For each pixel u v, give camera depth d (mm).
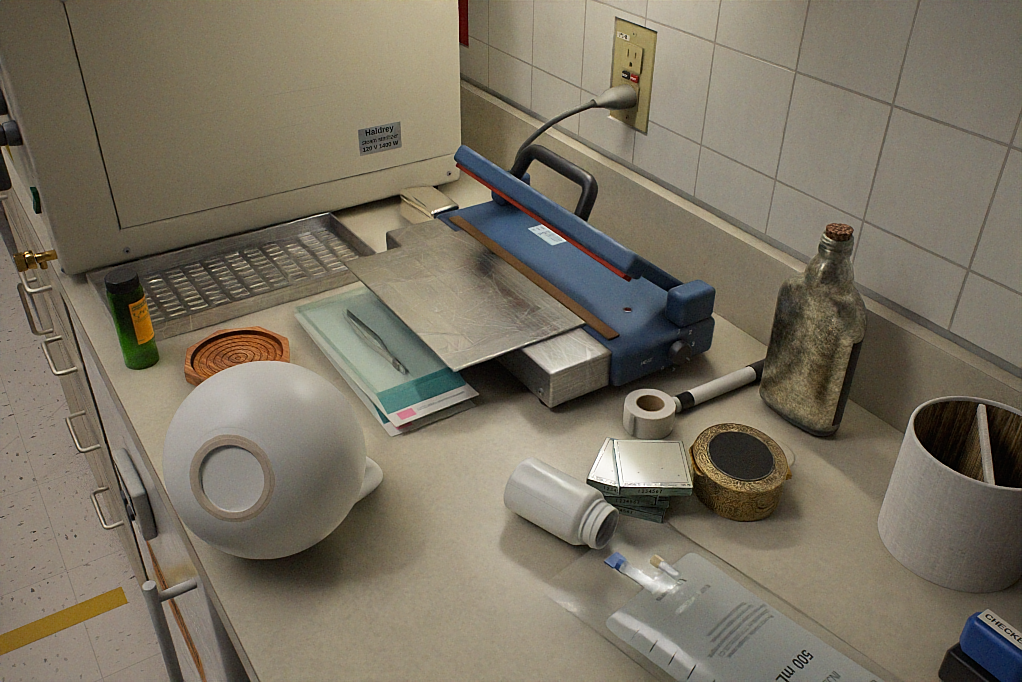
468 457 828
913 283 824
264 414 650
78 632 1777
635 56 1044
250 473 649
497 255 1034
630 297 965
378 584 705
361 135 1171
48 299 1446
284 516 654
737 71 924
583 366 871
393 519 762
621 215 1128
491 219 1113
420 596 695
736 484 753
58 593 1855
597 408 889
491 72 1312
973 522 671
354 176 1196
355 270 1000
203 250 1116
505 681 635
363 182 1206
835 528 761
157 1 968
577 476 809
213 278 1083
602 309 945
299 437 652
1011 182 722
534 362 872
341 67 1114
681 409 879
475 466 818
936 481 676
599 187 1149
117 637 1768
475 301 950
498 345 883
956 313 797
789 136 893
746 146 944
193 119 1047
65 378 1751
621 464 771
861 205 846
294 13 1052
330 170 1172
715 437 801
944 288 800
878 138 810
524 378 899
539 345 890
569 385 873
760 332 984
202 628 929
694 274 1046
